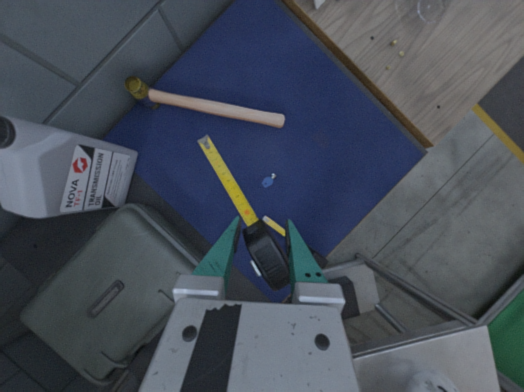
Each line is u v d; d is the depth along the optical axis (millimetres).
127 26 380
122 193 492
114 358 413
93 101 438
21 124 279
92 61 379
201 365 79
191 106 458
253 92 514
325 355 85
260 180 521
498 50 529
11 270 643
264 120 460
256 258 167
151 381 75
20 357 1042
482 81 530
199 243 525
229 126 515
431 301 804
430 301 806
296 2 514
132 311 411
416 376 635
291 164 522
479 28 526
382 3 518
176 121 512
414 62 525
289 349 86
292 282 137
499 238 1474
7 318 851
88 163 379
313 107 519
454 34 525
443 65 527
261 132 518
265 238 170
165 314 422
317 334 90
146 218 435
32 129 290
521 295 1244
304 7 514
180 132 513
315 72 516
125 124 509
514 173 1462
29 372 1025
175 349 84
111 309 410
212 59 509
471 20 525
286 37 512
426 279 1470
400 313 1473
